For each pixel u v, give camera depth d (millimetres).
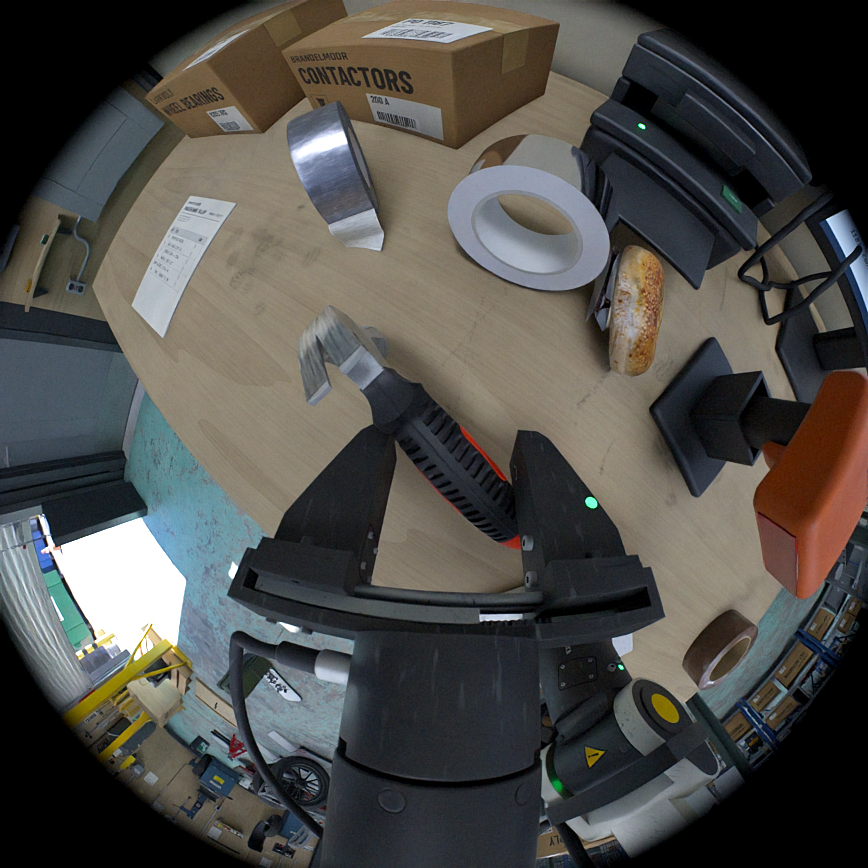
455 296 212
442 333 215
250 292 228
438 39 78
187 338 239
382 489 122
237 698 61
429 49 83
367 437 132
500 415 215
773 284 155
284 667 1301
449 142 190
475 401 216
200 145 224
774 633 930
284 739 1407
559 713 117
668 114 89
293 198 217
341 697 1278
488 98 148
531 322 208
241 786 1832
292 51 89
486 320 211
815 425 55
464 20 70
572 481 110
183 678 1360
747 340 181
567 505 101
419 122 176
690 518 203
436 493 224
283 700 1350
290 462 234
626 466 207
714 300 184
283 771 1085
